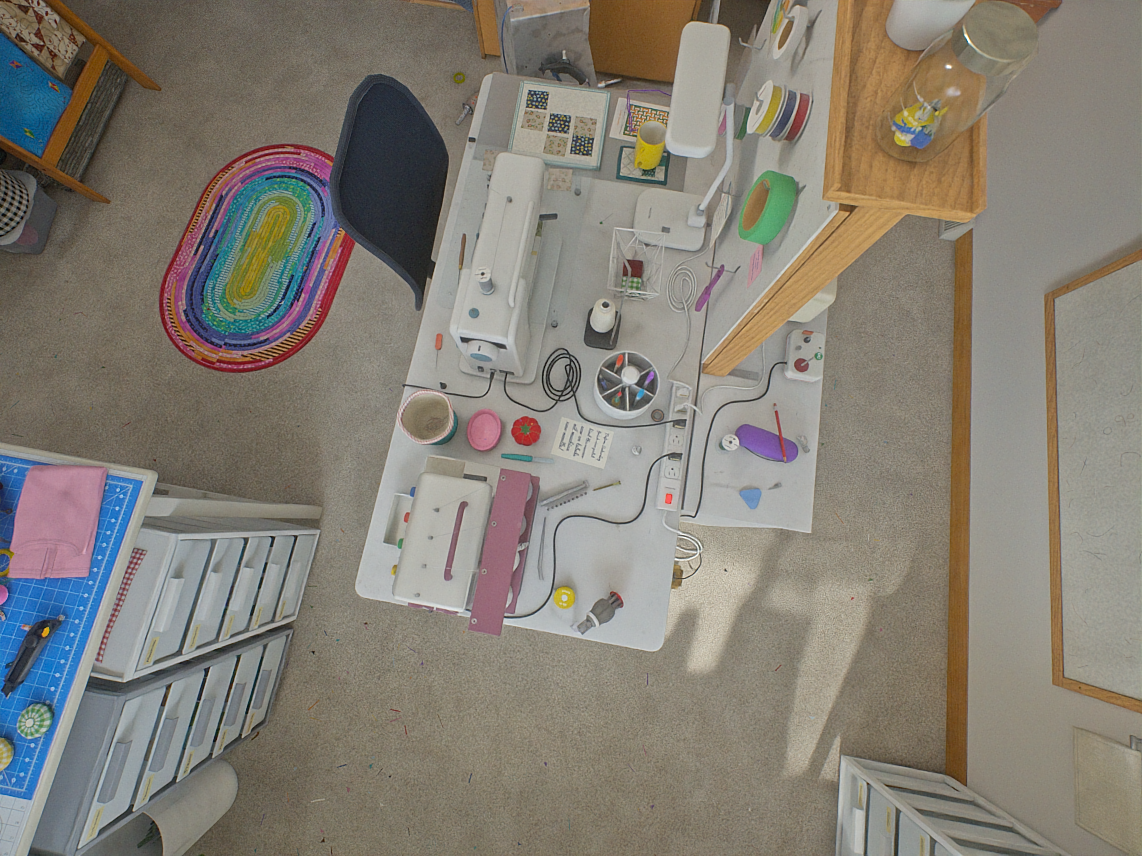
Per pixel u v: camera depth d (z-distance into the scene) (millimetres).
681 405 1189
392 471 1221
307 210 2182
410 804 1725
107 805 1102
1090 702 1351
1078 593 1406
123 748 1086
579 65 1578
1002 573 1683
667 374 1276
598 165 1384
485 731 1773
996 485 1768
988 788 1598
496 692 1799
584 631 1081
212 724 1424
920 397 2037
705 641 1840
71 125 2054
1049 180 1771
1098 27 1684
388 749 1759
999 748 1585
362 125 1166
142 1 2414
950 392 2042
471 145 1410
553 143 1397
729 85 948
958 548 1872
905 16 582
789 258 741
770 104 756
